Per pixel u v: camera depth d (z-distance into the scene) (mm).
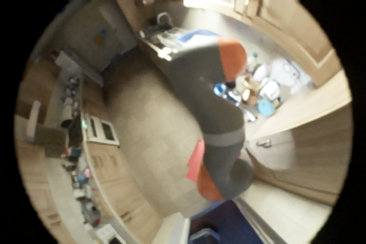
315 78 149
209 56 177
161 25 1256
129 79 2178
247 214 747
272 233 268
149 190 1549
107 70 2518
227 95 733
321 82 122
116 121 1951
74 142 963
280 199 402
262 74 639
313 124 149
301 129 213
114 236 518
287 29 132
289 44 182
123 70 2324
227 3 246
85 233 352
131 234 611
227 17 516
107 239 410
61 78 1044
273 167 512
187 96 240
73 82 1140
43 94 441
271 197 501
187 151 1623
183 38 758
